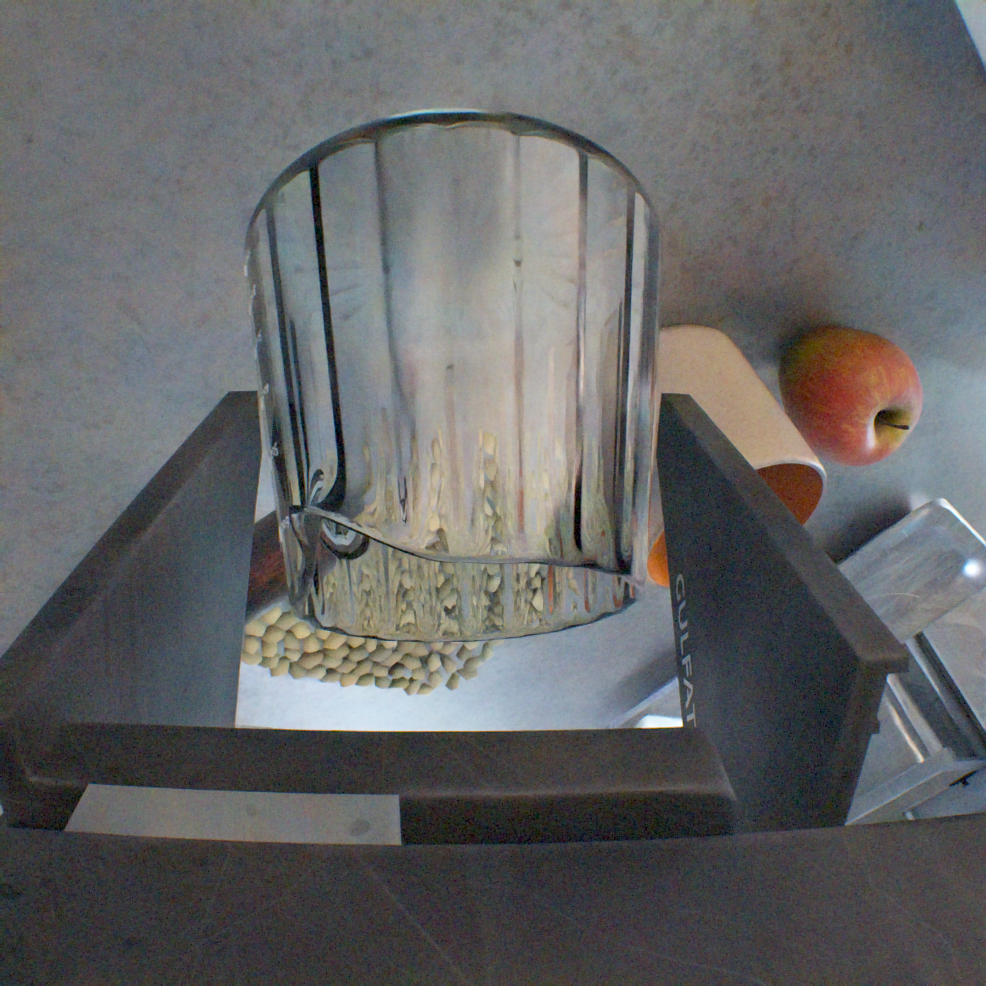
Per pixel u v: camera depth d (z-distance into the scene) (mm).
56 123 198
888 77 272
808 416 345
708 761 60
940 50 269
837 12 246
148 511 85
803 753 73
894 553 619
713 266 319
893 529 543
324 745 61
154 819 53
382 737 62
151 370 270
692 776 58
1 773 55
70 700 63
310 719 508
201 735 61
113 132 206
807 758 72
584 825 58
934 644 1789
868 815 2365
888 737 2020
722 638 98
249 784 56
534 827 58
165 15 188
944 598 727
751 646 88
